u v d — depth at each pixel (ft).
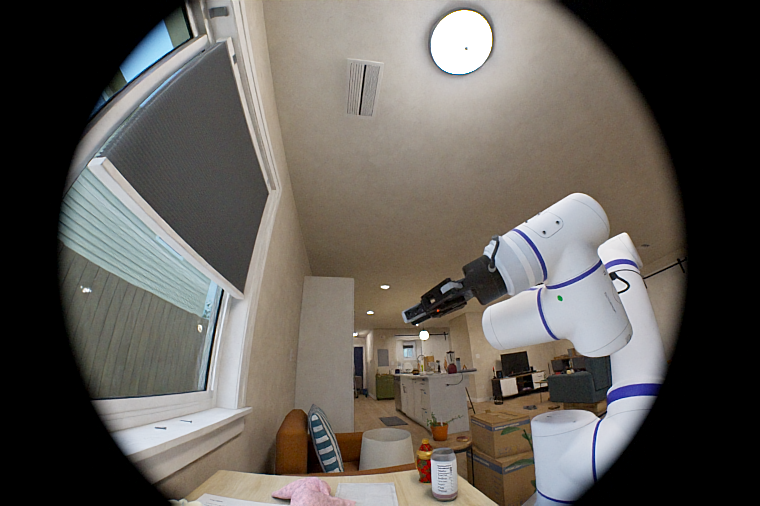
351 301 8.629
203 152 2.024
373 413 15.766
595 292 0.862
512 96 3.608
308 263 9.864
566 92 3.339
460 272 11.484
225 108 2.257
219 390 2.696
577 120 3.827
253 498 1.327
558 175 5.350
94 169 0.917
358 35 2.830
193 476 1.518
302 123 4.211
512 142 4.568
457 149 4.850
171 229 1.646
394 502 1.400
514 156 4.922
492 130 4.339
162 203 1.531
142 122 1.177
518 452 3.953
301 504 1.184
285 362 5.778
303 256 8.465
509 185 5.832
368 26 2.713
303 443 3.003
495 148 4.759
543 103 3.635
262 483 1.589
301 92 3.630
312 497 1.250
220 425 1.984
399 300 15.799
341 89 3.635
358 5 2.441
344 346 7.835
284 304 5.715
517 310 1.239
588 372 8.460
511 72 3.203
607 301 0.838
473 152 4.904
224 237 2.688
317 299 8.464
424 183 5.860
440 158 5.103
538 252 0.965
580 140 4.265
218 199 2.450
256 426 3.359
